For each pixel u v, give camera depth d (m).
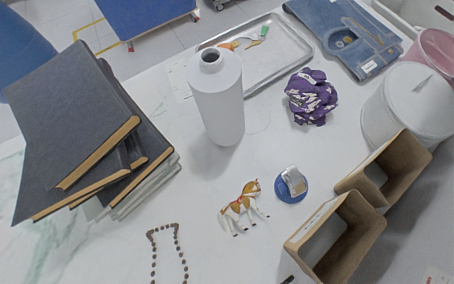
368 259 0.323
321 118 0.524
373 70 0.583
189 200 0.414
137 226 0.377
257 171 0.457
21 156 0.436
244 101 0.551
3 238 0.361
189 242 0.369
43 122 0.291
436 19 0.971
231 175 0.450
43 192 0.266
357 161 0.473
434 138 0.367
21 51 1.146
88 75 0.335
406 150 0.378
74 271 0.336
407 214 0.354
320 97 0.537
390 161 0.428
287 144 0.494
